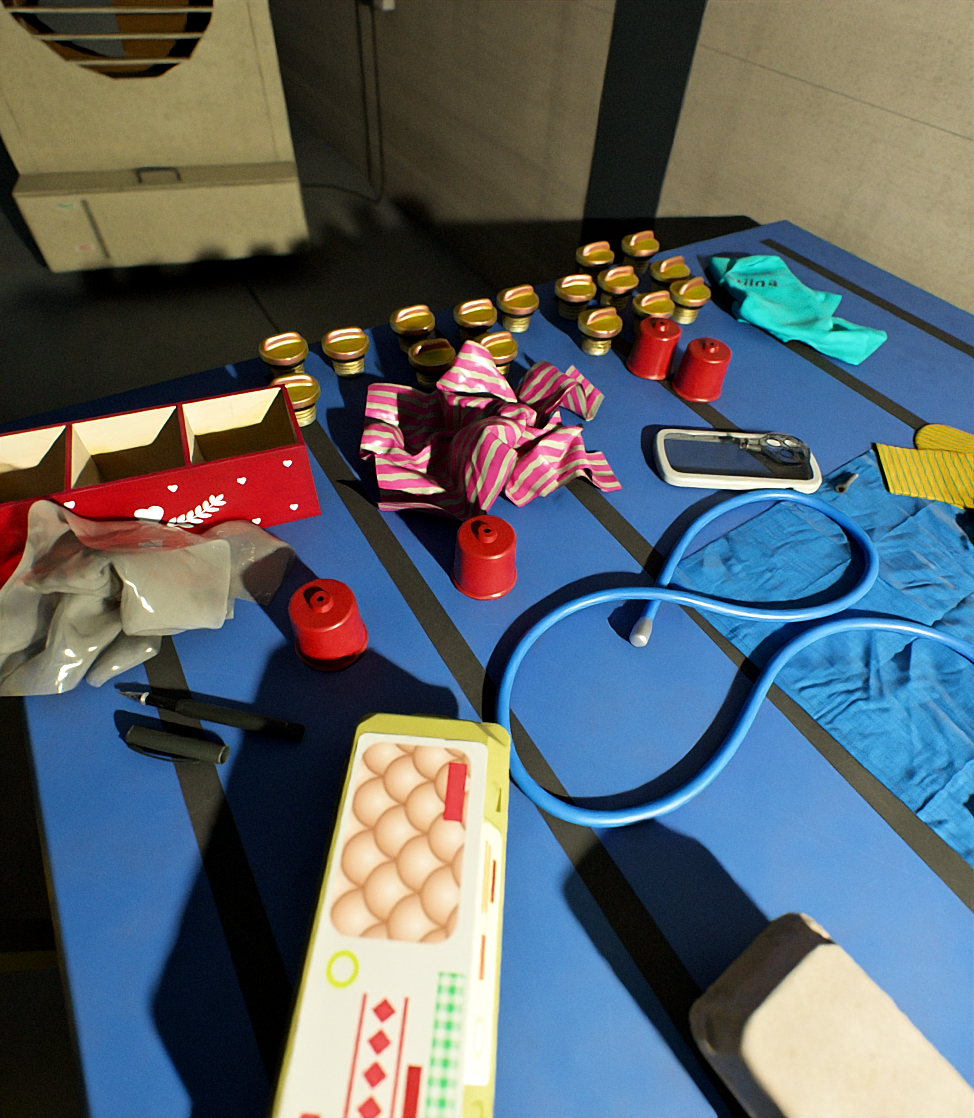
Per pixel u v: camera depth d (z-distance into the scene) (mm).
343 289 1987
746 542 577
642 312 766
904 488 628
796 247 980
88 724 442
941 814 424
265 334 1806
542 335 790
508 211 1806
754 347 792
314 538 561
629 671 487
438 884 330
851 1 900
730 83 1099
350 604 454
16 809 952
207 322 1834
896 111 902
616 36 1264
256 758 432
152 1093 319
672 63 1178
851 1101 275
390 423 651
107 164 1756
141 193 1708
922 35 845
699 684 482
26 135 1664
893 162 929
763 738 456
